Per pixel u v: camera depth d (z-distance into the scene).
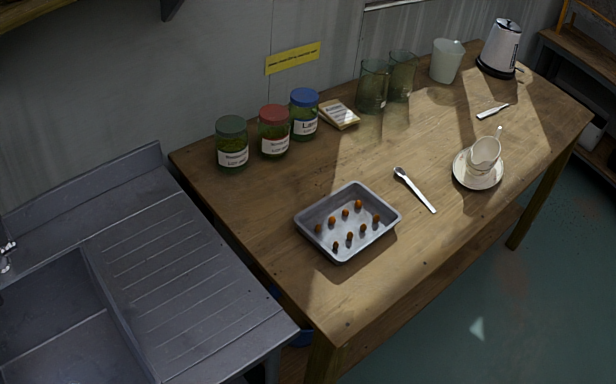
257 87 1.235
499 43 1.582
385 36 1.480
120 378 0.970
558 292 2.047
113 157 1.033
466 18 1.769
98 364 0.984
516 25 1.570
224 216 1.016
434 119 1.385
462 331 1.862
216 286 0.907
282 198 1.075
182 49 0.985
